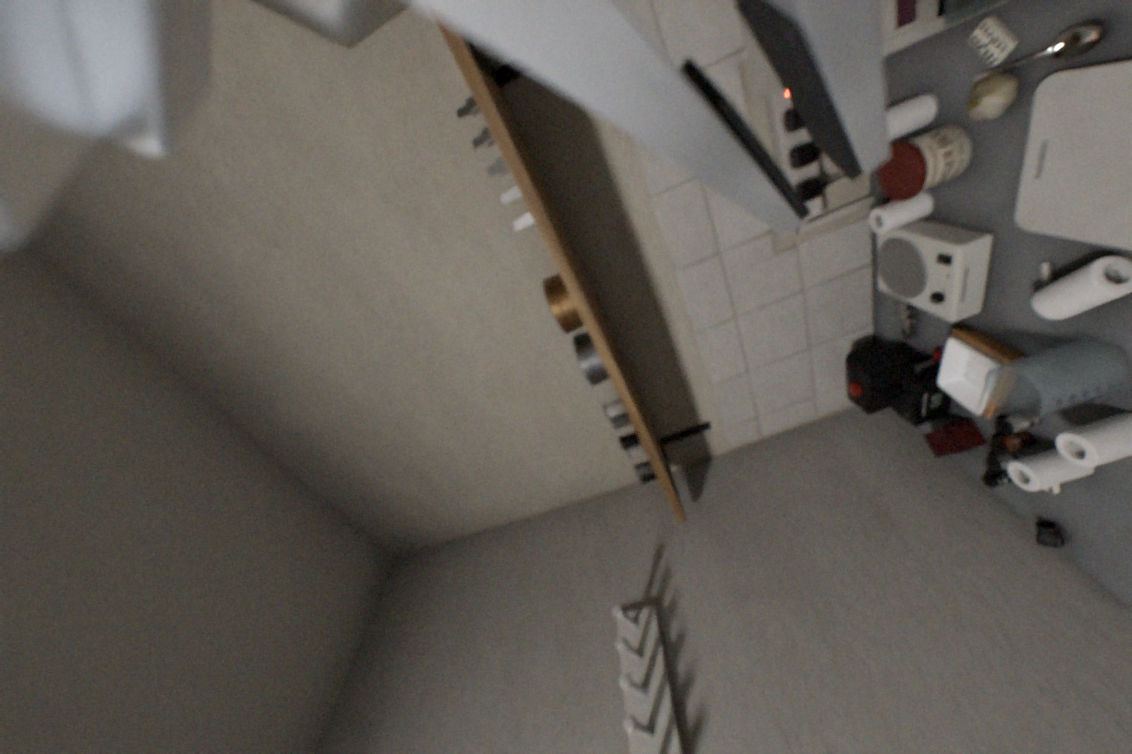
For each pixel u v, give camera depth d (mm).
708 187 648
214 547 779
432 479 1043
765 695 572
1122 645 438
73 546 584
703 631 688
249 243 681
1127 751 377
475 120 589
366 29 503
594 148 616
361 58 537
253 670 757
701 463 1014
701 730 572
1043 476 447
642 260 724
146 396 759
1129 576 432
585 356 673
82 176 603
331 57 534
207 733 648
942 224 524
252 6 495
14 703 472
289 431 940
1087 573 489
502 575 999
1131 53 277
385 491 1069
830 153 56
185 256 689
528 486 1064
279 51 526
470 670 817
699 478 978
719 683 612
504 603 925
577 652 756
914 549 635
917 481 722
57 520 577
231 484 860
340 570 1044
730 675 614
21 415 578
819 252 712
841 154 51
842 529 719
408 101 571
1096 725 401
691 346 829
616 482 1062
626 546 911
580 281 575
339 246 692
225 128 577
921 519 667
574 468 1027
